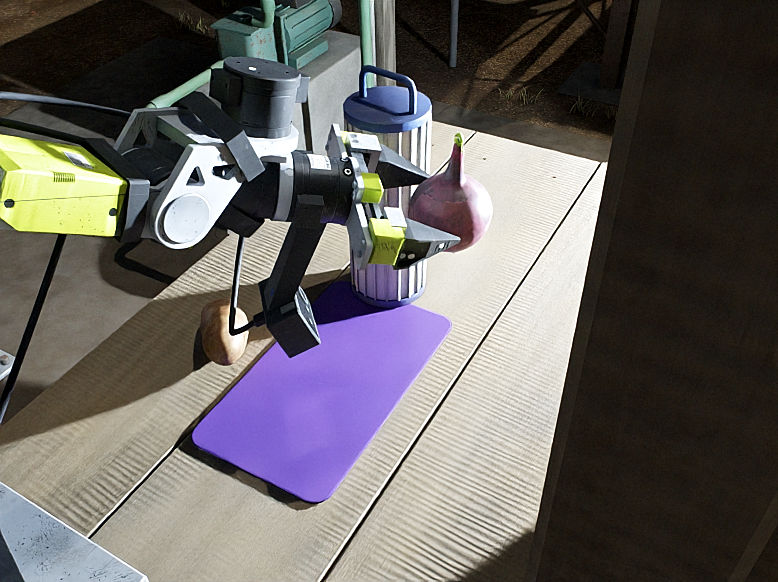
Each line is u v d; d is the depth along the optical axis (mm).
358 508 682
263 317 695
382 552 649
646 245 68
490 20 3472
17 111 2874
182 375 811
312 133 2430
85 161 492
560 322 861
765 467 77
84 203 471
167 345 846
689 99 59
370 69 753
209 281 929
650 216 67
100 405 781
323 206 586
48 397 791
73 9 3691
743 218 62
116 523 675
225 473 714
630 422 82
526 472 707
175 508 686
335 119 2527
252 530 668
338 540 658
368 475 709
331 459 721
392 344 837
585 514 96
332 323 864
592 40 3279
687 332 72
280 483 701
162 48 3294
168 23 3525
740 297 67
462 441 736
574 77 2993
